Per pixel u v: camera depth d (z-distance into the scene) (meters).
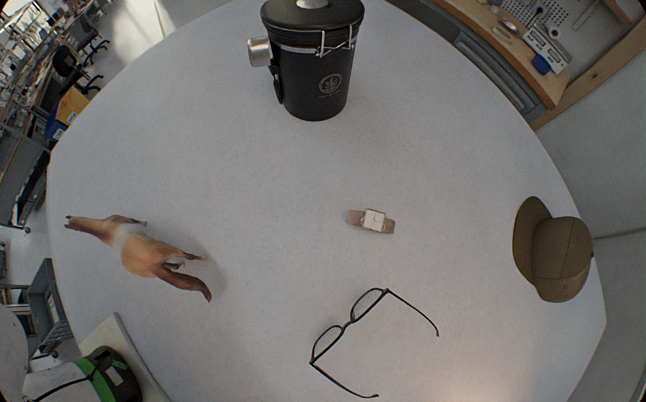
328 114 0.334
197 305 0.273
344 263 0.295
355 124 0.349
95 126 0.358
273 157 0.332
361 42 0.409
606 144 0.513
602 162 0.583
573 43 0.422
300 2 0.180
